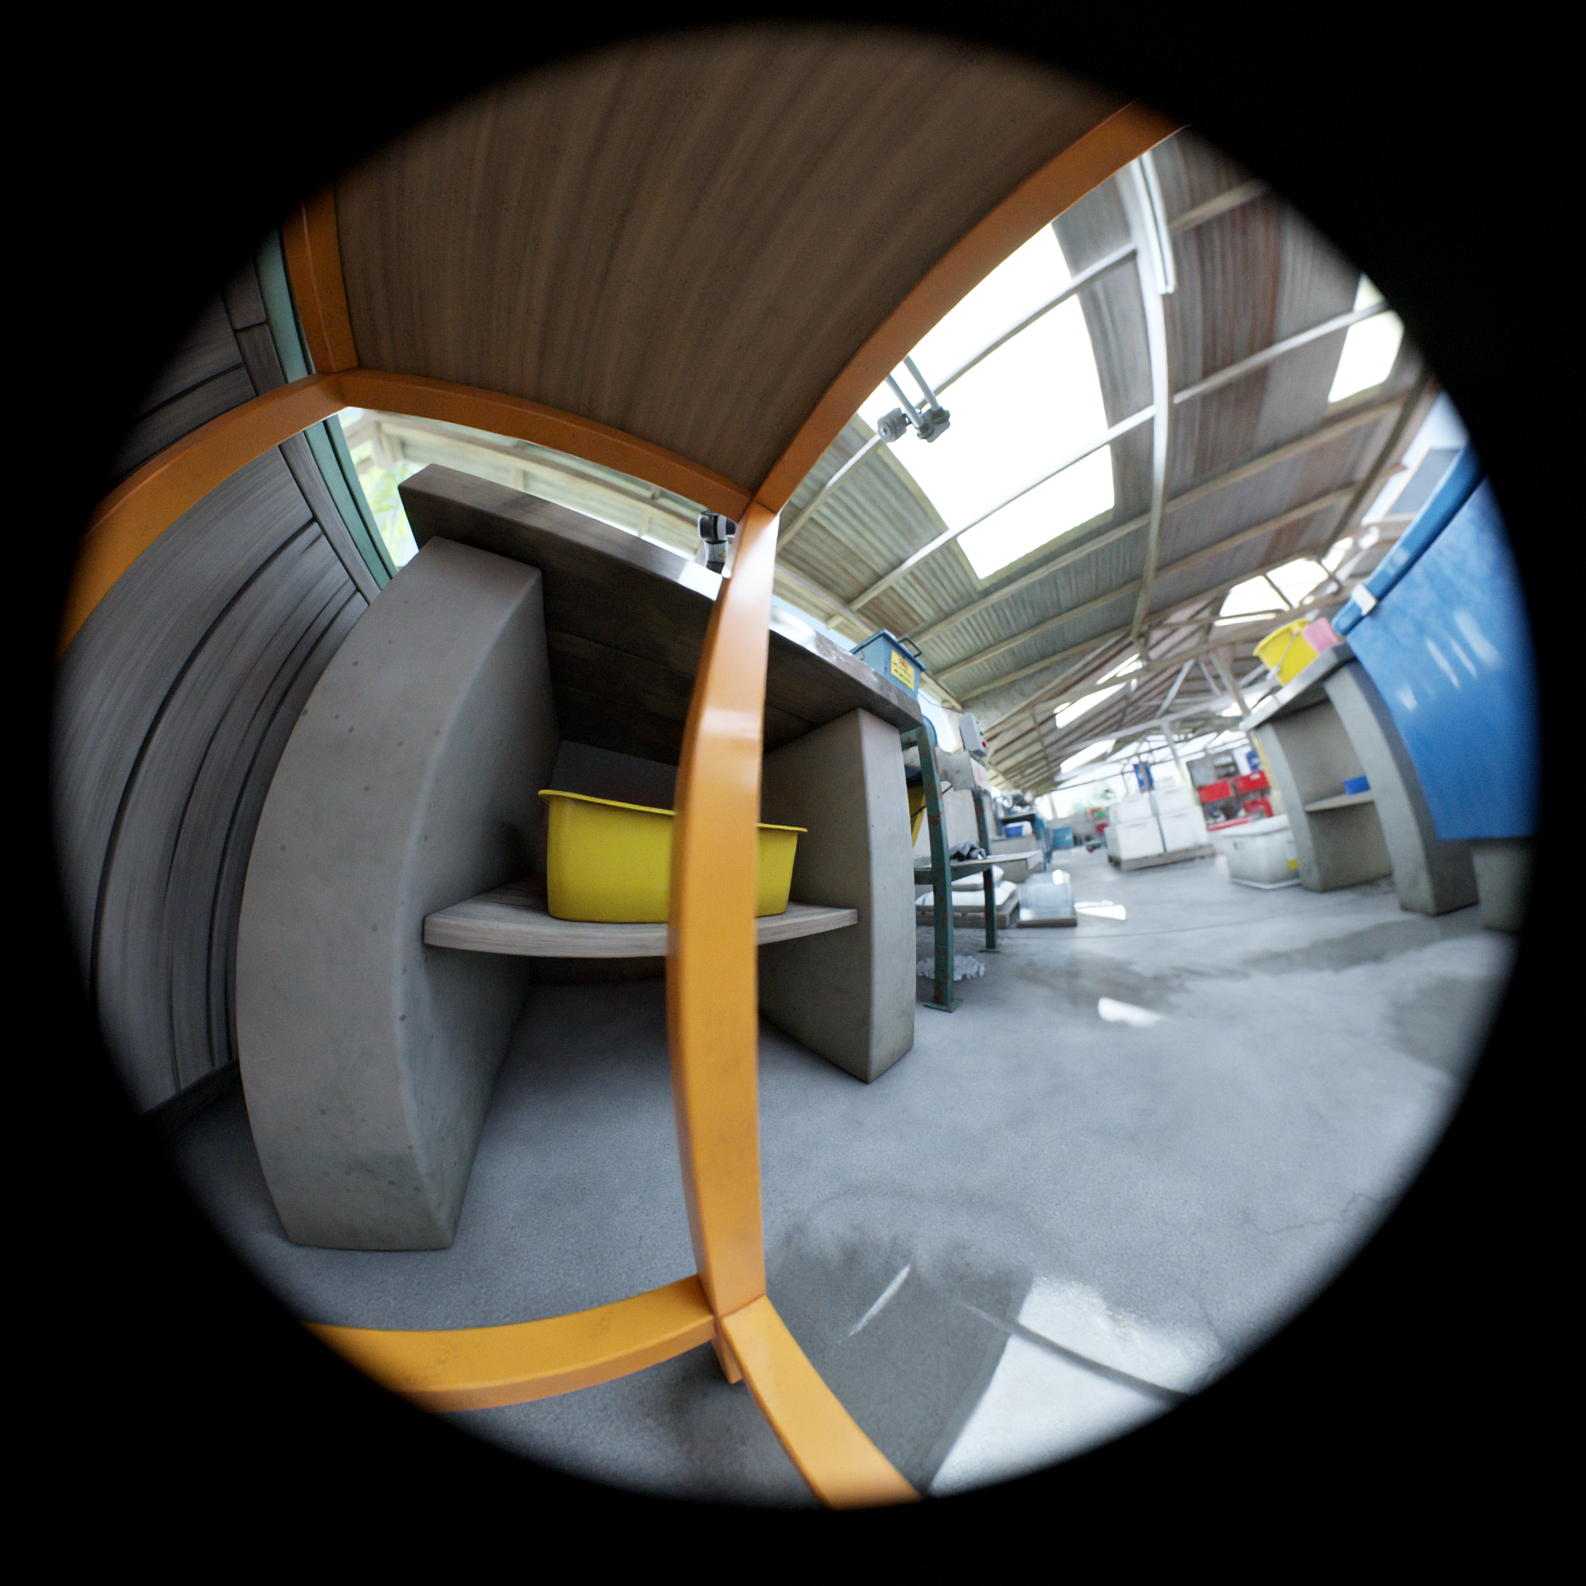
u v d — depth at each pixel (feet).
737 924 0.320
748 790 0.387
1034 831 15.650
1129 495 2.818
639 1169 0.409
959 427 2.866
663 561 0.884
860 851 1.490
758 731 0.426
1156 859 4.251
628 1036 1.245
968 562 5.867
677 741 2.281
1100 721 13.978
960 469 3.637
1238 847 1.488
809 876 1.754
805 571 6.524
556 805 0.778
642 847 0.933
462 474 0.378
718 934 0.302
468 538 0.499
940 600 7.308
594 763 2.483
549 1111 0.520
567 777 2.271
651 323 0.210
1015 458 3.123
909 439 3.253
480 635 0.544
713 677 0.406
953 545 5.457
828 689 1.601
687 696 1.647
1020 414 2.329
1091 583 5.569
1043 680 9.942
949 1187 0.341
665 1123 0.656
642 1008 1.633
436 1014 0.319
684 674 1.446
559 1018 1.203
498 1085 0.519
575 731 2.033
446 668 0.468
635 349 0.257
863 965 1.263
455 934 0.403
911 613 7.931
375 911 0.242
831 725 1.918
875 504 4.682
